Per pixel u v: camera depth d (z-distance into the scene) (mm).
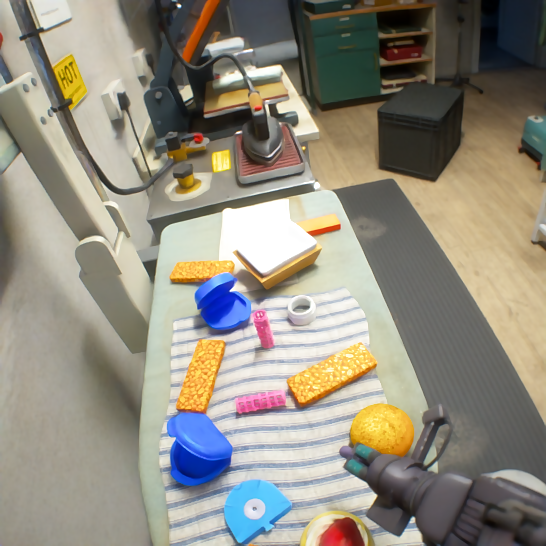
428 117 2109
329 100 3294
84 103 910
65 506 512
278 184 936
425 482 255
